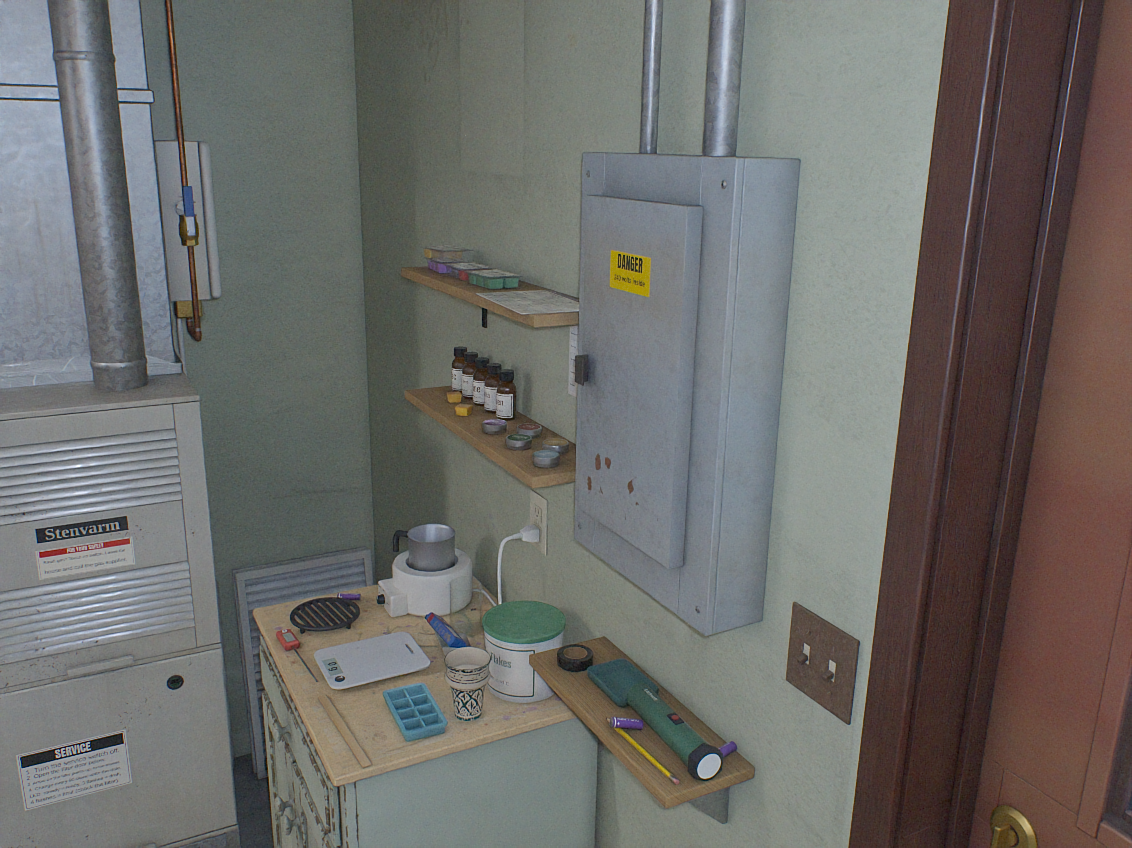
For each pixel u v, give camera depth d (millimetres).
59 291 1960
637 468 1320
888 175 1026
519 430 1749
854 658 1151
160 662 2028
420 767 1598
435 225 2213
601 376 1377
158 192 2004
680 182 1196
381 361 2702
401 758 1563
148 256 2023
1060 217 963
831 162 1097
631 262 1271
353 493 2918
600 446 1404
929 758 1113
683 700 1510
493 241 1940
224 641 2847
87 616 1936
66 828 2024
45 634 1906
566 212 1659
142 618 1984
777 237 1152
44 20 1833
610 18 1467
